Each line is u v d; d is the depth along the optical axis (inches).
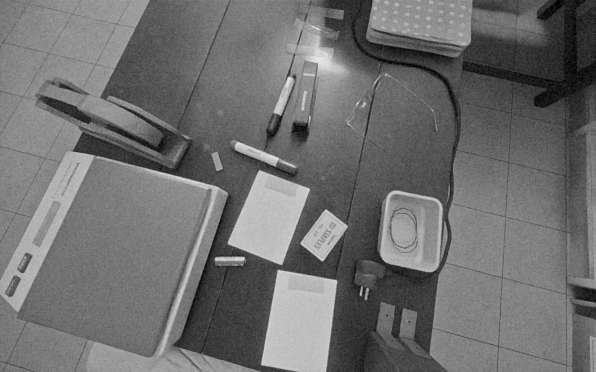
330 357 13.43
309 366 13.30
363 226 15.14
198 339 13.59
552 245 42.58
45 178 44.66
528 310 40.08
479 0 55.31
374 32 17.48
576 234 42.07
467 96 49.43
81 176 13.62
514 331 39.32
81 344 38.37
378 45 18.33
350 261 14.64
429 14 17.41
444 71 17.84
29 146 46.10
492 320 39.68
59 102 13.85
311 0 19.45
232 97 17.19
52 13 53.46
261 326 13.77
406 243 14.80
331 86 17.47
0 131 46.78
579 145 45.26
